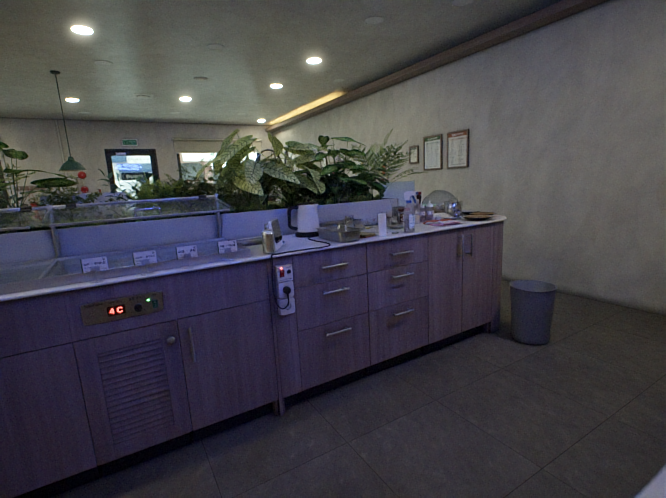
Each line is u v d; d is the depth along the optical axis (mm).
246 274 1781
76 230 1919
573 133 3428
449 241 2487
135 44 3813
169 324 1629
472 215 2859
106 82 5053
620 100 3084
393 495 1452
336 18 3466
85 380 1491
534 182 3810
